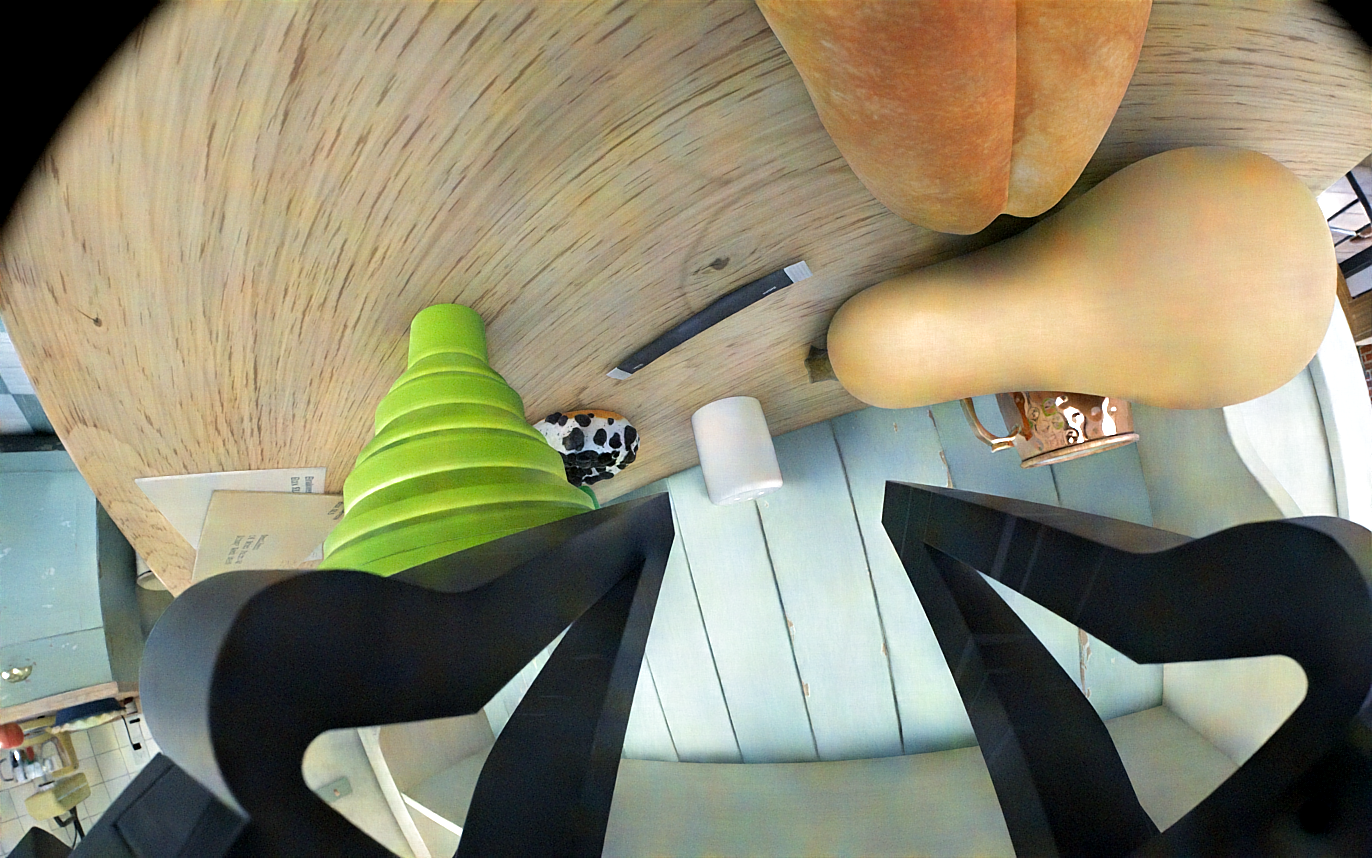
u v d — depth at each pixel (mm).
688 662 444
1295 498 175
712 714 441
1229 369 60
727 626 418
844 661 374
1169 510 219
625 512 57
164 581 129
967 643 53
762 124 63
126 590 430
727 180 81
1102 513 264
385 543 61
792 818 310
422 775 501
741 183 83
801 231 109
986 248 105
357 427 130
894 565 344
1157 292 63
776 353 202
